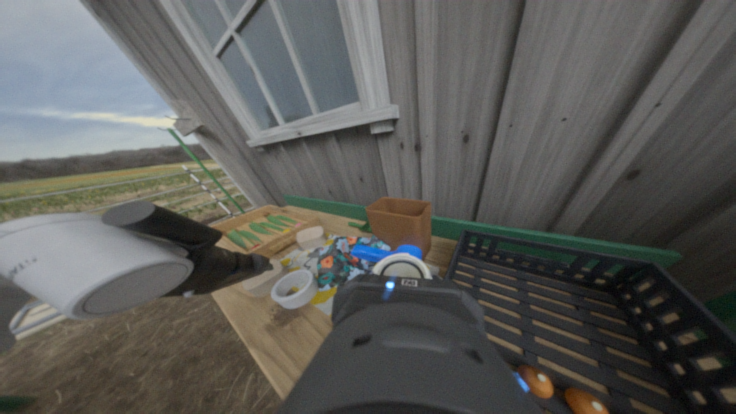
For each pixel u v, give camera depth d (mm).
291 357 297
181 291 199
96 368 948
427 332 51
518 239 352
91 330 1187
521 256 374
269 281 424
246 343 329
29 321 1292
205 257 207
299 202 992
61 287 110
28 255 117
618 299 302
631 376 226
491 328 290
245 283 420
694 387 188
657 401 198
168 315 1221
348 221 771
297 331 338
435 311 67
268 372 281
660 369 220
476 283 376
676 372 208
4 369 1010
